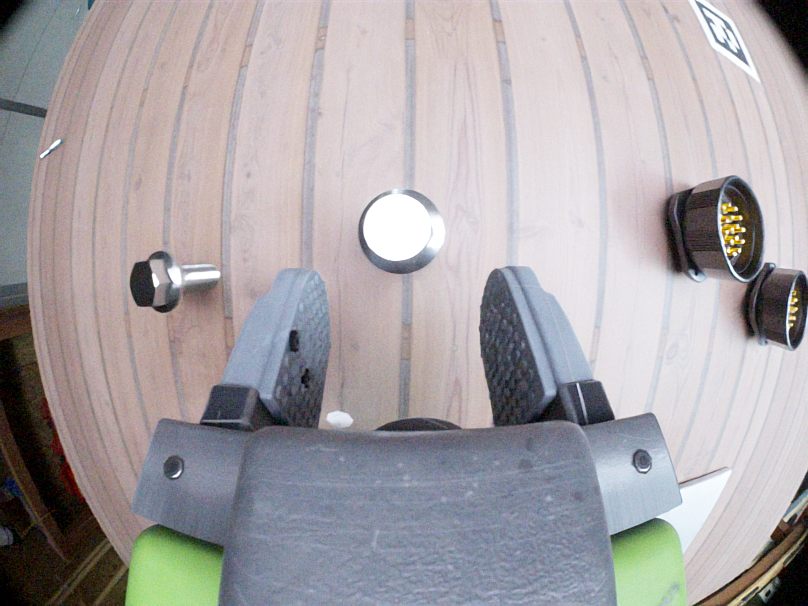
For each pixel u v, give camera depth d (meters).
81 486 0.263
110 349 0.198
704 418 0.142
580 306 0.148
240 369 0.062
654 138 0.125
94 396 0.213
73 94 0.174
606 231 0.140
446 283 0.156
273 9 0.142
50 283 0.206
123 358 0.196
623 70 0.121
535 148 0.139
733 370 0.134
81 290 0.196
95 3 0.153
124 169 0.173
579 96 0.130
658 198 0.131
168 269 0.126
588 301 0.147
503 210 0.147
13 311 0.946
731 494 0.143
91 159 0.177
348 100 0.148
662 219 0.133
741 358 0.131
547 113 0.135
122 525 0.254
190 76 0.156
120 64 0.161
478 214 0.149
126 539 0.262
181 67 0.155
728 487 0.143
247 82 0.152
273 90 0.151
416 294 0.158
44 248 0.203
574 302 0.148
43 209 0.198
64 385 0.224
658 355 0.144
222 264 0.170
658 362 0.144
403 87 0.143
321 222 0.159
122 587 0.795
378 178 0.152
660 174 0.129
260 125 0.156
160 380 0.191
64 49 0.776
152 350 0.188
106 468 0.232
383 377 0.167
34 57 0.551
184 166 0.165
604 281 0.144
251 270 0.168
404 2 0.133
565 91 0.131
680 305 0.138
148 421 0.201
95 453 0.231
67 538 0.787
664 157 0.126
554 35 0.124
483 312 0.104
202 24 0.148
